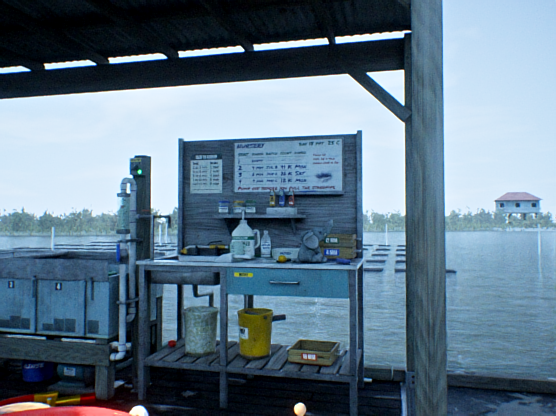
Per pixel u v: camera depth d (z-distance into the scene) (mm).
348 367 2961
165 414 2925
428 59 1439
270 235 3586
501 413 2933
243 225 3321
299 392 3293
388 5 3344
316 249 3008
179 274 3190
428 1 1444
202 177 3730
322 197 3500
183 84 3970
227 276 3024
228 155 3686
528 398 3178
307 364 3015
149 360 3150
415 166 1440
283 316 3347
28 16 3373
